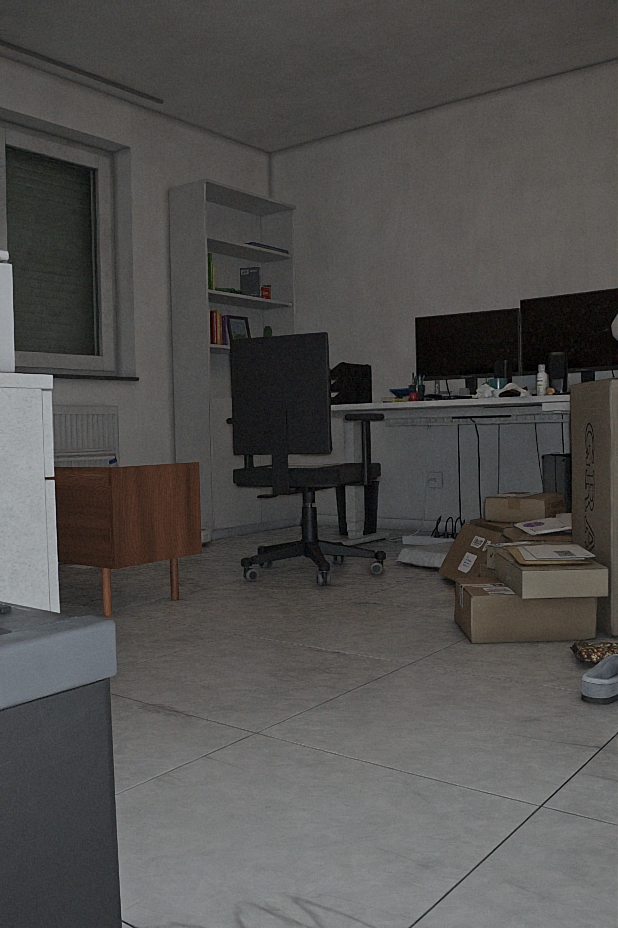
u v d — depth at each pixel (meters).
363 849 1.196
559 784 1.395
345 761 1.525
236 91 4.500
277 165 5.517
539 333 3.965
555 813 1.289
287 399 3.283
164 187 4.817
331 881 1.110
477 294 4.692
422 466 4.960
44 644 0.870
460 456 4.805
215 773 1.482
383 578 3.407
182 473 2.955
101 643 0.929
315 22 3.737
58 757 0.886
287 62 4.152
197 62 4.123
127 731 1.702
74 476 2.821
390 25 3.779
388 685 1.977
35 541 1.284
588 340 3.811
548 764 1.482
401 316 4.998
